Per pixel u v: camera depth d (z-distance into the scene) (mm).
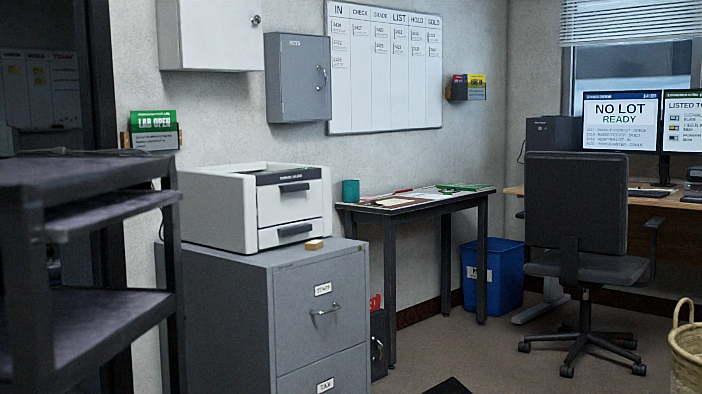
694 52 3488
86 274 2721
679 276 3637
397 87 3370
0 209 1230
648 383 2848
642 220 3578
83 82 2256
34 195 1252
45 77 6529
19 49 6332
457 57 3767
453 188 3483
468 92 3645
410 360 3139
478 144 4004
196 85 2507
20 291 1247
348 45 3081
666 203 2969
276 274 2045
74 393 2842
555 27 3943
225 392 2230
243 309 2114
